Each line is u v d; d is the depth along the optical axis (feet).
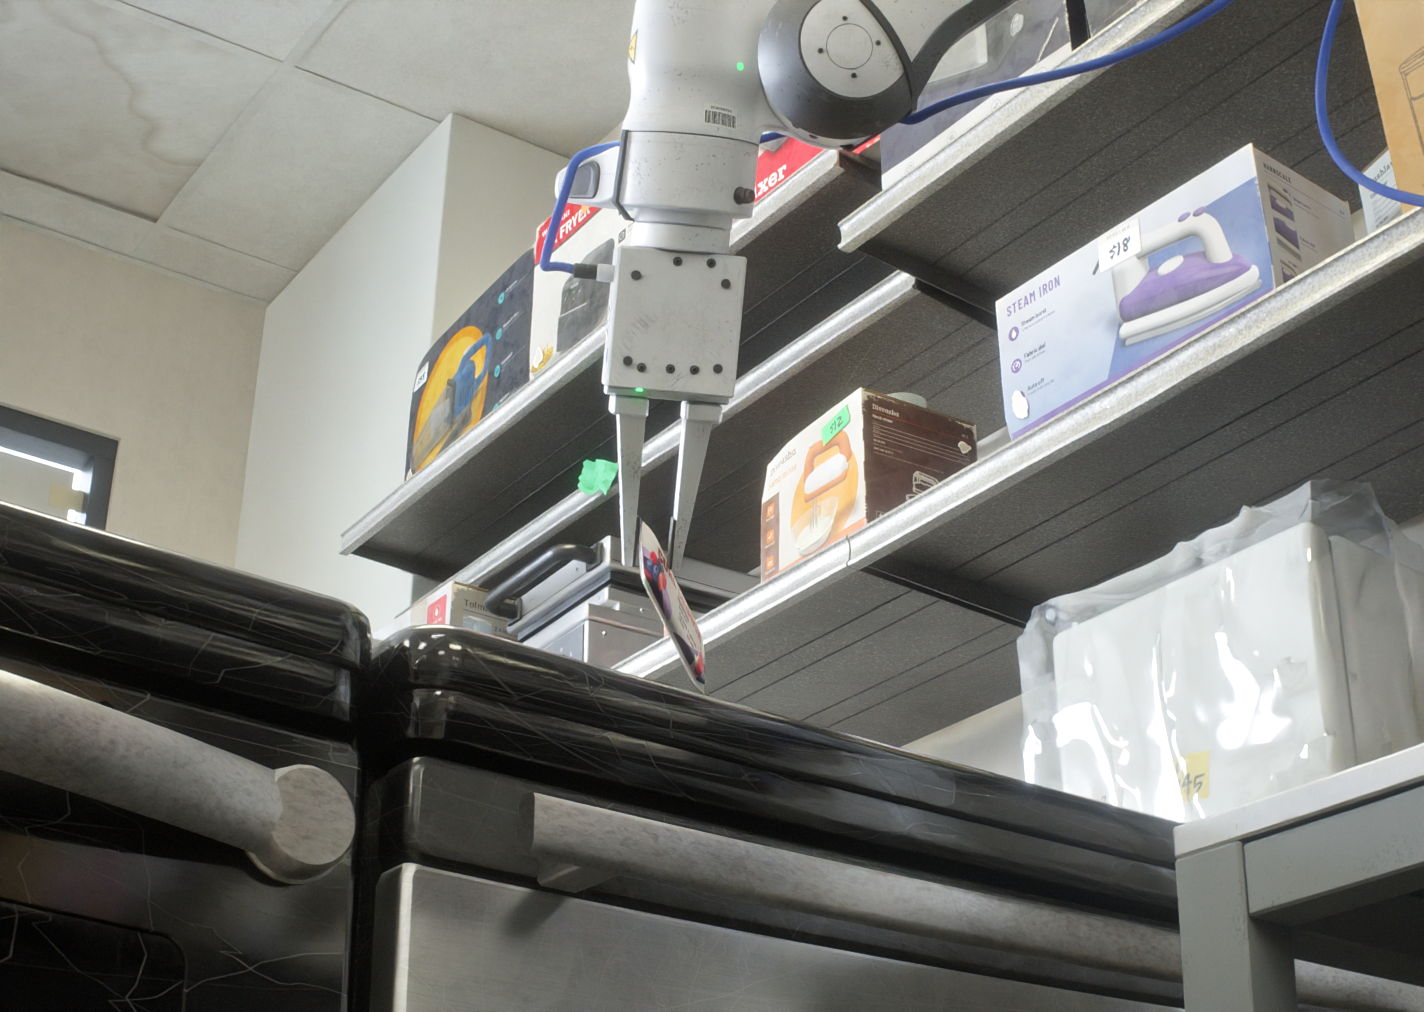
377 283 12.264
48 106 11.920
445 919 2.804
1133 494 6.217
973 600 6.762
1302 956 3.158
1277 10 5.949
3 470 12.540
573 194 4.265
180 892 2.594
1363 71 6.197
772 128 4.206
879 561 6.564
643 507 8.969
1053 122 6.492
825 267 7.934
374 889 2.861
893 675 7.559
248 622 2.776
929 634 7.208
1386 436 5.872
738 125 4.103
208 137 12.255
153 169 12.559
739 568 9.509
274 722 2.846
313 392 12.699
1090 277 6.025
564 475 9.521
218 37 11.358
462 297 11.568
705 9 4.040
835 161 7.228
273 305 13.864
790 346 7.784
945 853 3.416
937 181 6.671
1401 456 5.977
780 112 4.041
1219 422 5.805
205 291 13.743
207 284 13.710
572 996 2.883
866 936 3.252
